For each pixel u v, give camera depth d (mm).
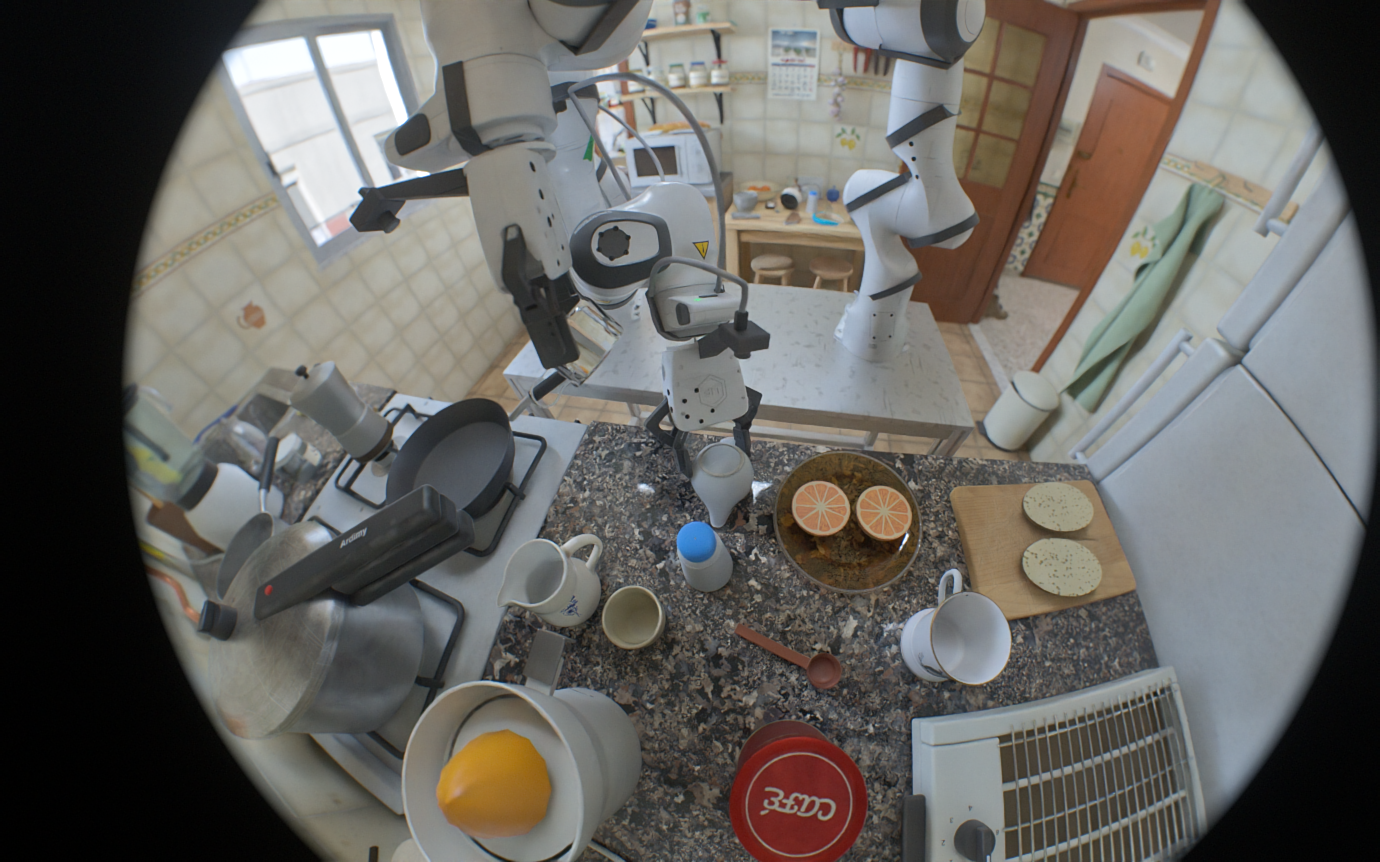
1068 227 2459
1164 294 714
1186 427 291
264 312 649
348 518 390
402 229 1215
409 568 224
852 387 699
